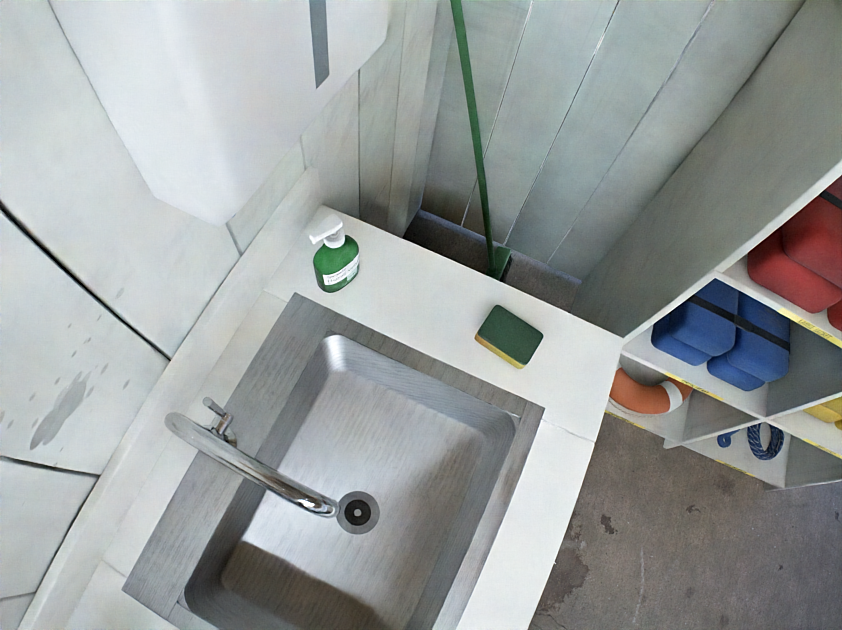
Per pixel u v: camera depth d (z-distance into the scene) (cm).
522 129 136.4
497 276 172.6
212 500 61.2
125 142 35.3
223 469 63.3
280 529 76.6
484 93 131.1
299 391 73.3
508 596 58.9
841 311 71.5
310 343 73.0
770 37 79.3
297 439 84.0
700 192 97.6
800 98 64.0
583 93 116.0
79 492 49.2
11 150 26.6
